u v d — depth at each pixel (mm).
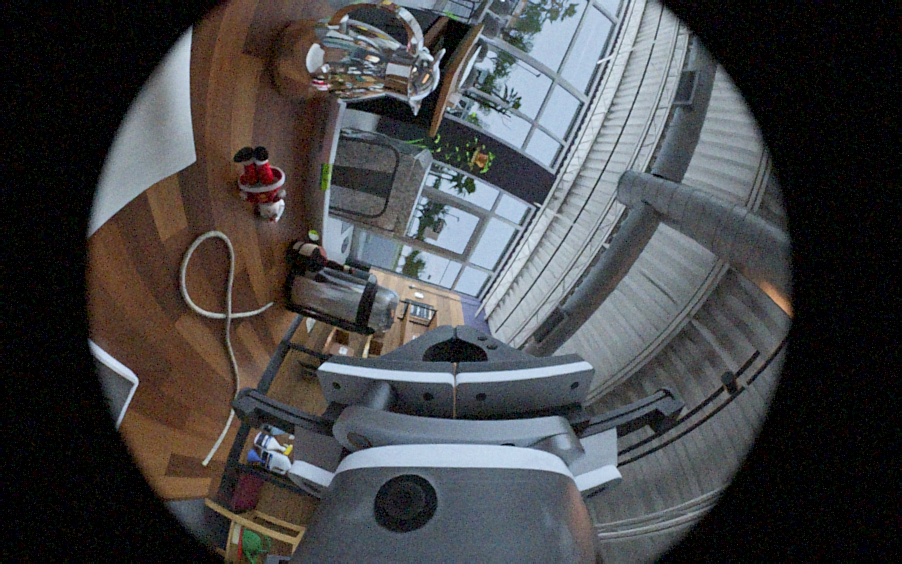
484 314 3953
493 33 1367
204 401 135
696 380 527
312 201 359
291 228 341
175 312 100
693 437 360
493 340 94
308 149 284
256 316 283
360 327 448
